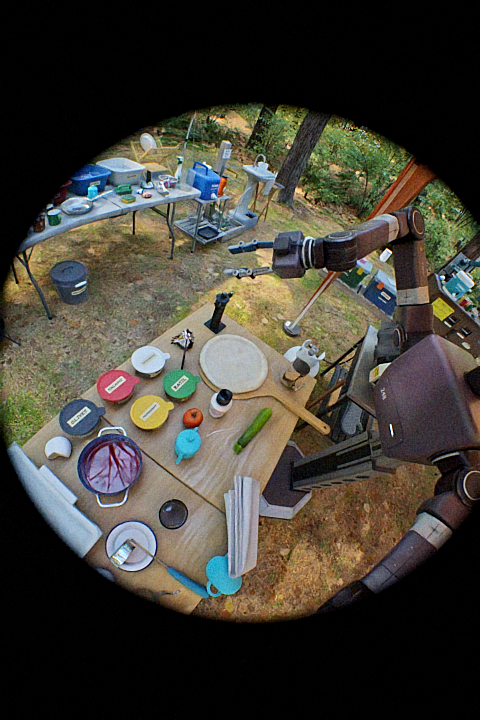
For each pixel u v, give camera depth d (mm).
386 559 339
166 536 533
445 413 443
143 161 3912
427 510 380
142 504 555
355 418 1745
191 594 472
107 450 564
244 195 3191
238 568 474
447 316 2932
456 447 407
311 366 1797
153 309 1993
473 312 2924
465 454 399
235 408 806
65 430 531
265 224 3882
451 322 2994
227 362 886
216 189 2222
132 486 559
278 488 1282
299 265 494
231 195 4172
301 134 3760
